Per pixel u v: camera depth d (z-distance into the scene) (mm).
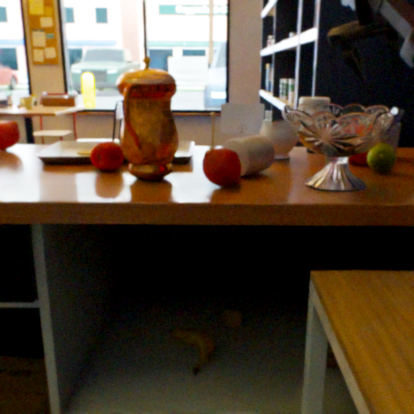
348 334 629
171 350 1205
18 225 843
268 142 1037
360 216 837
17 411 1168
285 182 979
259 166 1020
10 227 840
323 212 835
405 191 917
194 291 1512
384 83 1667
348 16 1604
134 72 913
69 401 1019
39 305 903
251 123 1283
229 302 1454
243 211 833
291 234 1461
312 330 826
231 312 1300
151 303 1443
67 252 1008
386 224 842
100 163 1040
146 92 906
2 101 4421
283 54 2985
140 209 830
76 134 5318
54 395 959
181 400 1025
